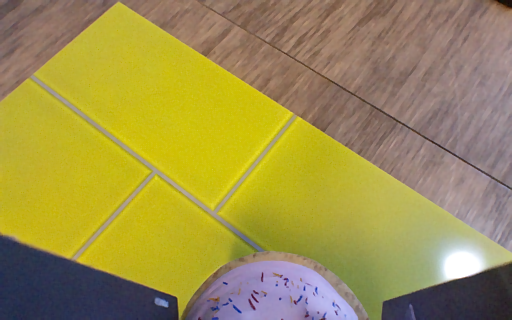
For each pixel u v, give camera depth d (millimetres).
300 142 185
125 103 194
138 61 204
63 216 172
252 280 116
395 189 176
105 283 73
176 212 172
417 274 161
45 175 179
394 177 179
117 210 173
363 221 170
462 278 68
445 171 180
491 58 204
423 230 168
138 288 90
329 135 187
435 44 208
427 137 187
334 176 178
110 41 209
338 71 202
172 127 188
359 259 164
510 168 180
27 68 203
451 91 196
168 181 178
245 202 174
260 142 185
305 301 109
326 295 119
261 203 174
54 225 170
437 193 176
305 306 109
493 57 204
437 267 162
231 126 188
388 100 195
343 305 120
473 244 166
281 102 195
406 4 219
